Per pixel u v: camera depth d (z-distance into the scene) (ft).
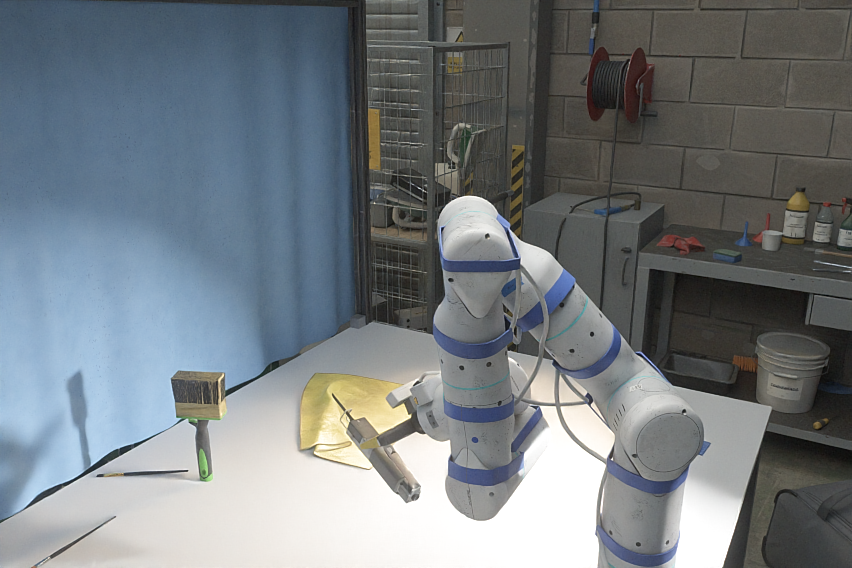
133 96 5.710
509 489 4.055
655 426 3.802
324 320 8.249
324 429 6.387
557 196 12.852
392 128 14.231
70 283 5.549
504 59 11.556
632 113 11.541
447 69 13.610
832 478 10.673
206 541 5.094
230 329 7.066
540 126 12.762
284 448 6.199
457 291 3.585
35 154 5.118
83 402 5.797
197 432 5.629
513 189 12.854
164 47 5.920
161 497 5.559
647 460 3.858
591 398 4.448
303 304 7.994
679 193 12.268
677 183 12.237
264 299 7.460
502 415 3.897
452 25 13.351
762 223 11.791
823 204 11.015
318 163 7.746
